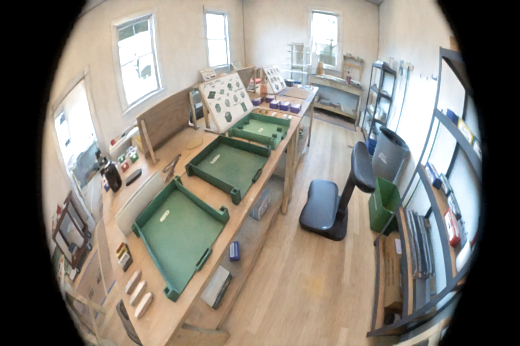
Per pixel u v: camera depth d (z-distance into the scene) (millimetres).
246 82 1540
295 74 3933
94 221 1153
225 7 2818
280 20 3212
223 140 768
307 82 3875
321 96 3862
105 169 449
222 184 521
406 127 1228
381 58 2066
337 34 2741
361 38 2340
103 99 1046
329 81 3008
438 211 282
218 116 868
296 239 1308
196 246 383
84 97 1342
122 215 343
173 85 2431
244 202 506
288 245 1272
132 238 369
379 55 2172
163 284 289
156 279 293
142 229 401
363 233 1238
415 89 884
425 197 699
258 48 4018
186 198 516
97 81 804
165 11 1501
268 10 3163
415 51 663
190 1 1870
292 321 814
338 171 1958
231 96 981
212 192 543
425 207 674
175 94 724
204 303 698
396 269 657
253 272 1112
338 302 846
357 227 1302
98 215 1306
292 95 1483
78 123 1321
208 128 937
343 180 1822
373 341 491
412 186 997
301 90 1692
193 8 2038
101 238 1038
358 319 690
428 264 365
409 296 333
